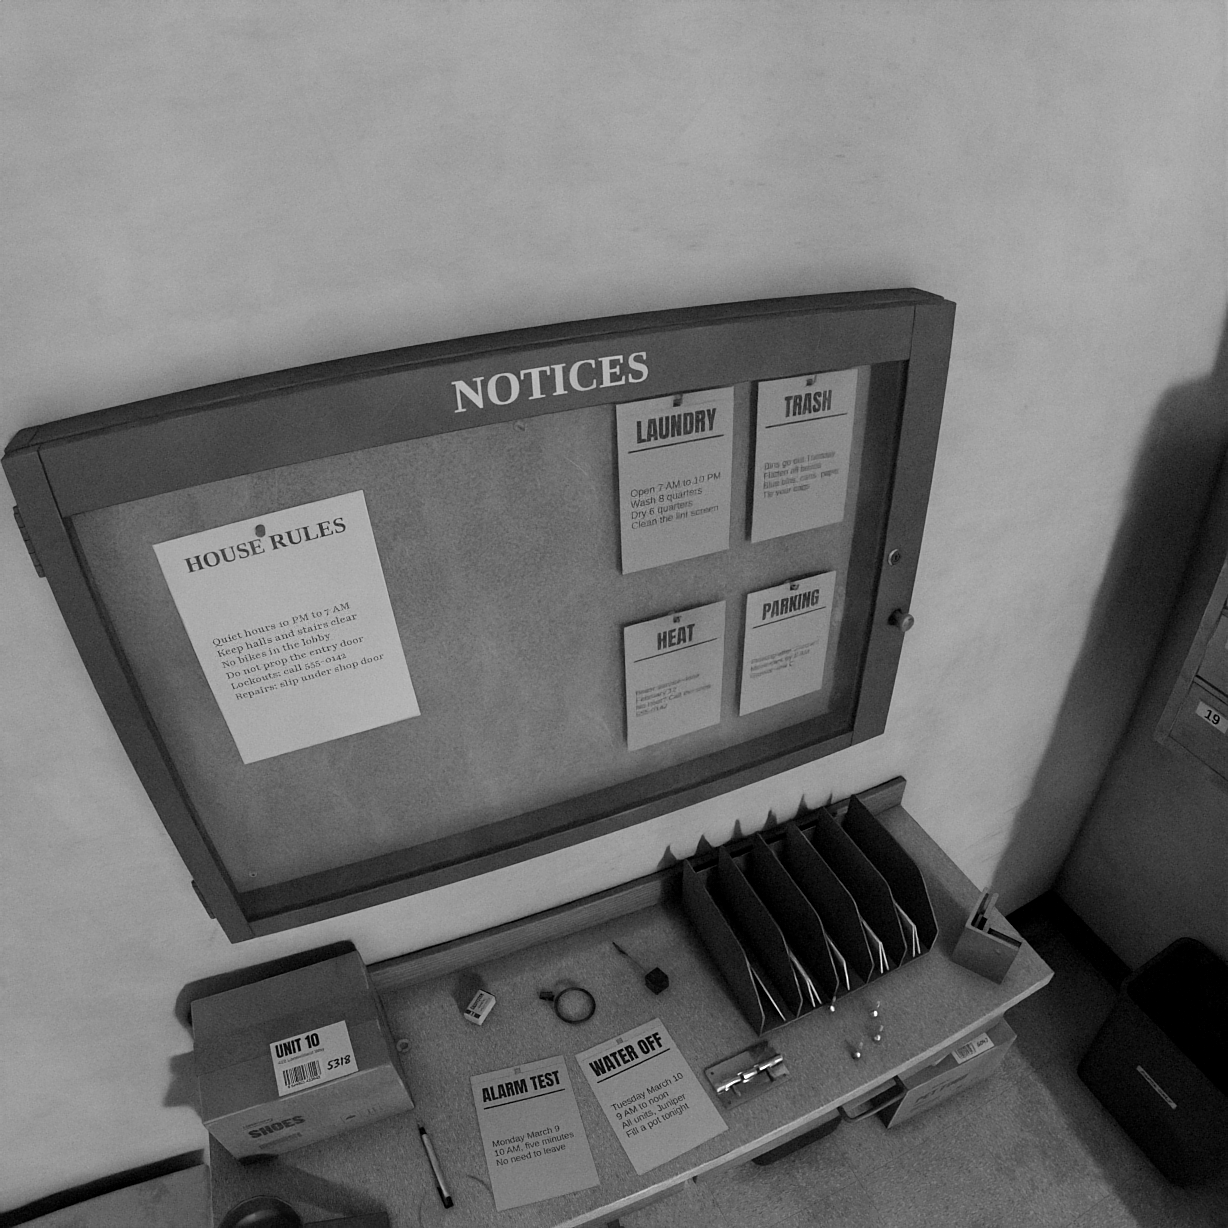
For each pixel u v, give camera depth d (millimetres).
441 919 1074
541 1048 1012
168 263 577
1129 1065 1460
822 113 721
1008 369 983
